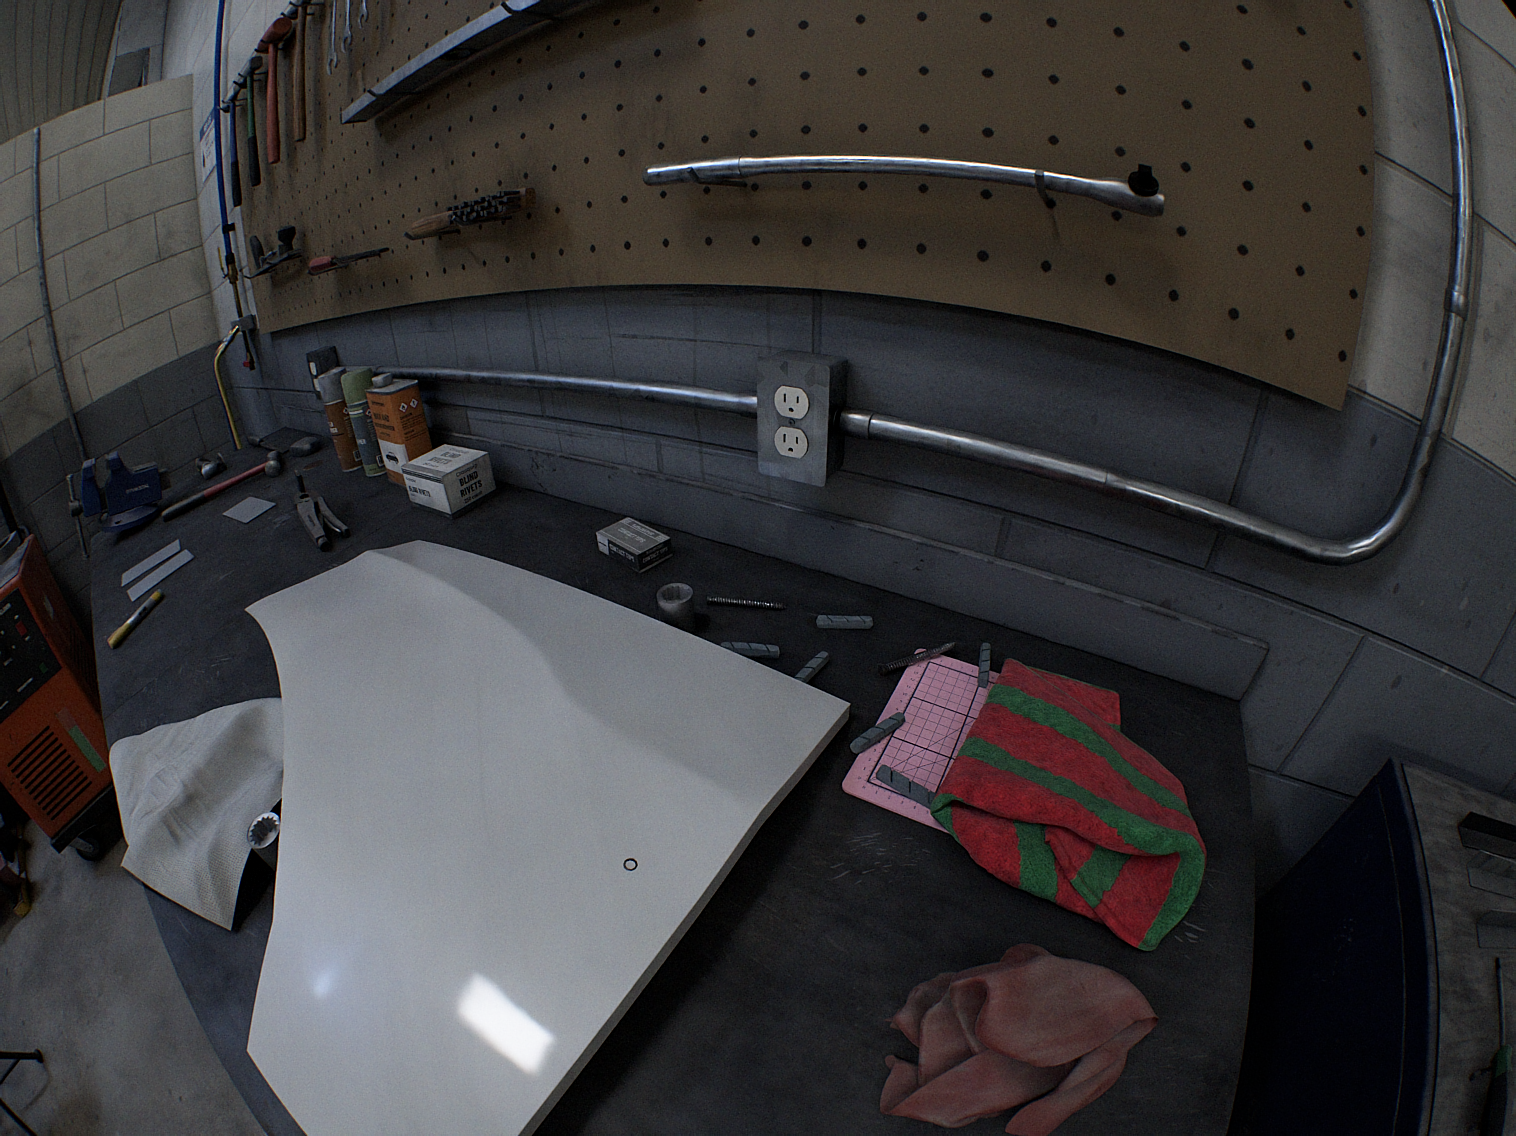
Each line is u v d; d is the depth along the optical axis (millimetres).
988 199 358
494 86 493
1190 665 458
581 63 437
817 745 408
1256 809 482
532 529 750
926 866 354
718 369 597
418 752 355
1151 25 207
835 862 362
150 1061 568
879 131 367
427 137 579
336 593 547
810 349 533
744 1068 251
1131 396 397
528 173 544
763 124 406
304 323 1005
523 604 530
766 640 555
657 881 297
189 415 1530
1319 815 430
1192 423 376
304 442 1112
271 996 215
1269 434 338
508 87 487
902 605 594
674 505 711
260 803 344
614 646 480
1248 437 351
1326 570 347
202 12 683
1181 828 305
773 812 398
